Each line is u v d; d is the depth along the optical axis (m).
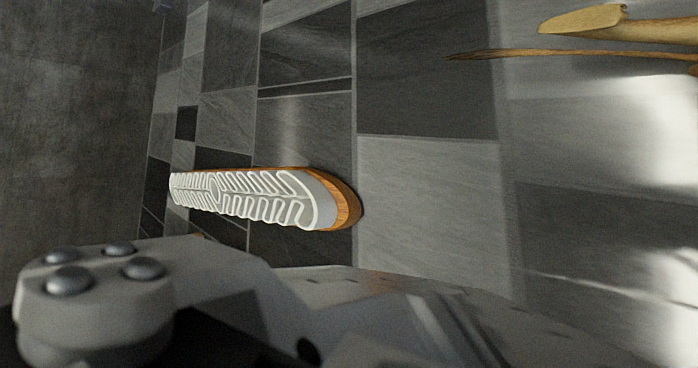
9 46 0.295
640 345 0.061
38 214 0.292
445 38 0.101
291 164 0.153
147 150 0.359
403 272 0.101
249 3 0.213
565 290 0.070
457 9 0.100
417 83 0.107
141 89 0.363
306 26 0.160
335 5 0.145
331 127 0.135
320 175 0.124
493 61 0.089
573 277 0.070
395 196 0.107
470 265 0.086
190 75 0.284
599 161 0.069
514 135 0.082
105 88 0.340
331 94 0.138
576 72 0.075
